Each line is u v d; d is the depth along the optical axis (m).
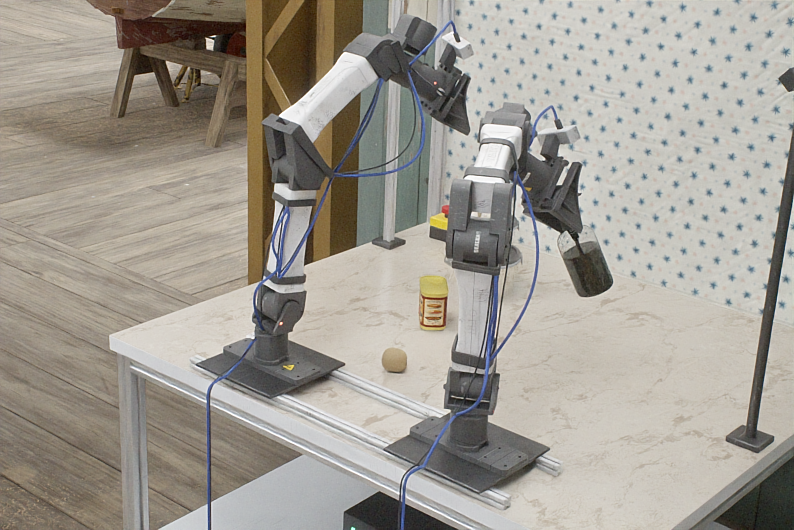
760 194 2.676
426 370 2.440
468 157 3.150
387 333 2.596
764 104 2.621
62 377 3.961
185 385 2.434
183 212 5.467
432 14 3.562
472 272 1.952
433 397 2.335
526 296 2.811
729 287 2.776
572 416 2.287
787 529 3.240
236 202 5.621
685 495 2.052
